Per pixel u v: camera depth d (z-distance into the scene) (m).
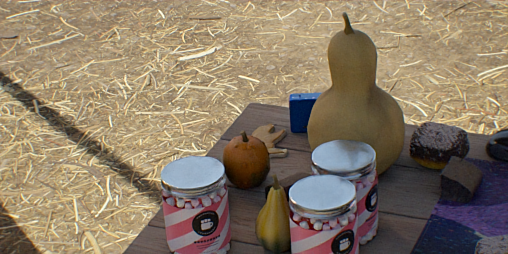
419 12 4.444
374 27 4.364
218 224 1.977
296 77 4.083
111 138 3.821
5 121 3.958
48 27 4.544
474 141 2.269
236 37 4.370
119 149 3.760
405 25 4.361
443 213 2.076
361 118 2.110
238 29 4.425
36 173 3.673
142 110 3.960
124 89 4.091
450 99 3.888
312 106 2.309
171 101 3.999
